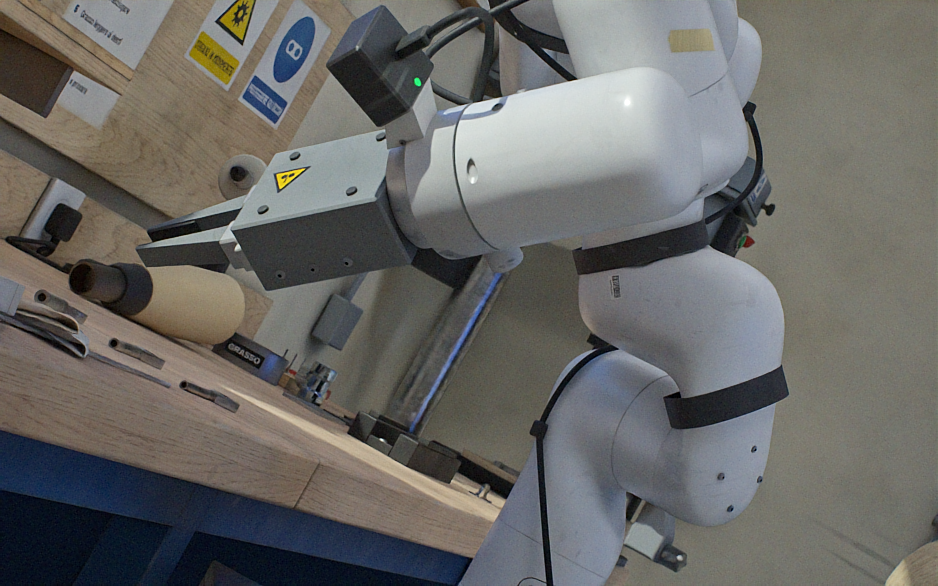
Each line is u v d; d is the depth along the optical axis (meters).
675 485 1.523
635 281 1.513
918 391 3.871
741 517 3.904
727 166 1.079
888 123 3.975
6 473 1.352
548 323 4.058
